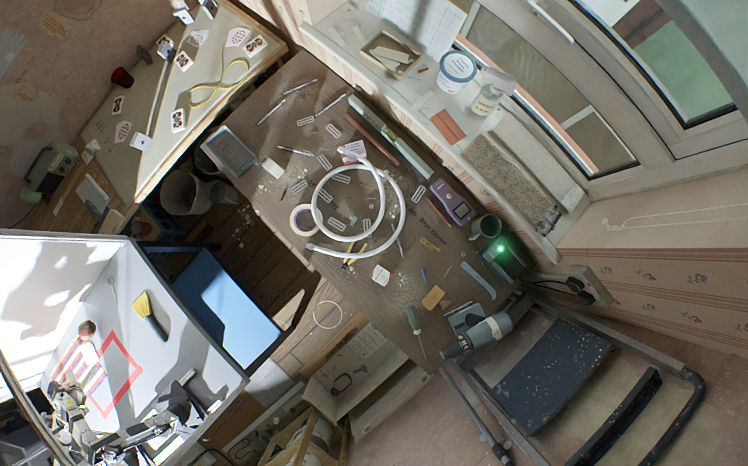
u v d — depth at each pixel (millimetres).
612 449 470
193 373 945
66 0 571
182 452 534
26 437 1082
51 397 600
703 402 361
